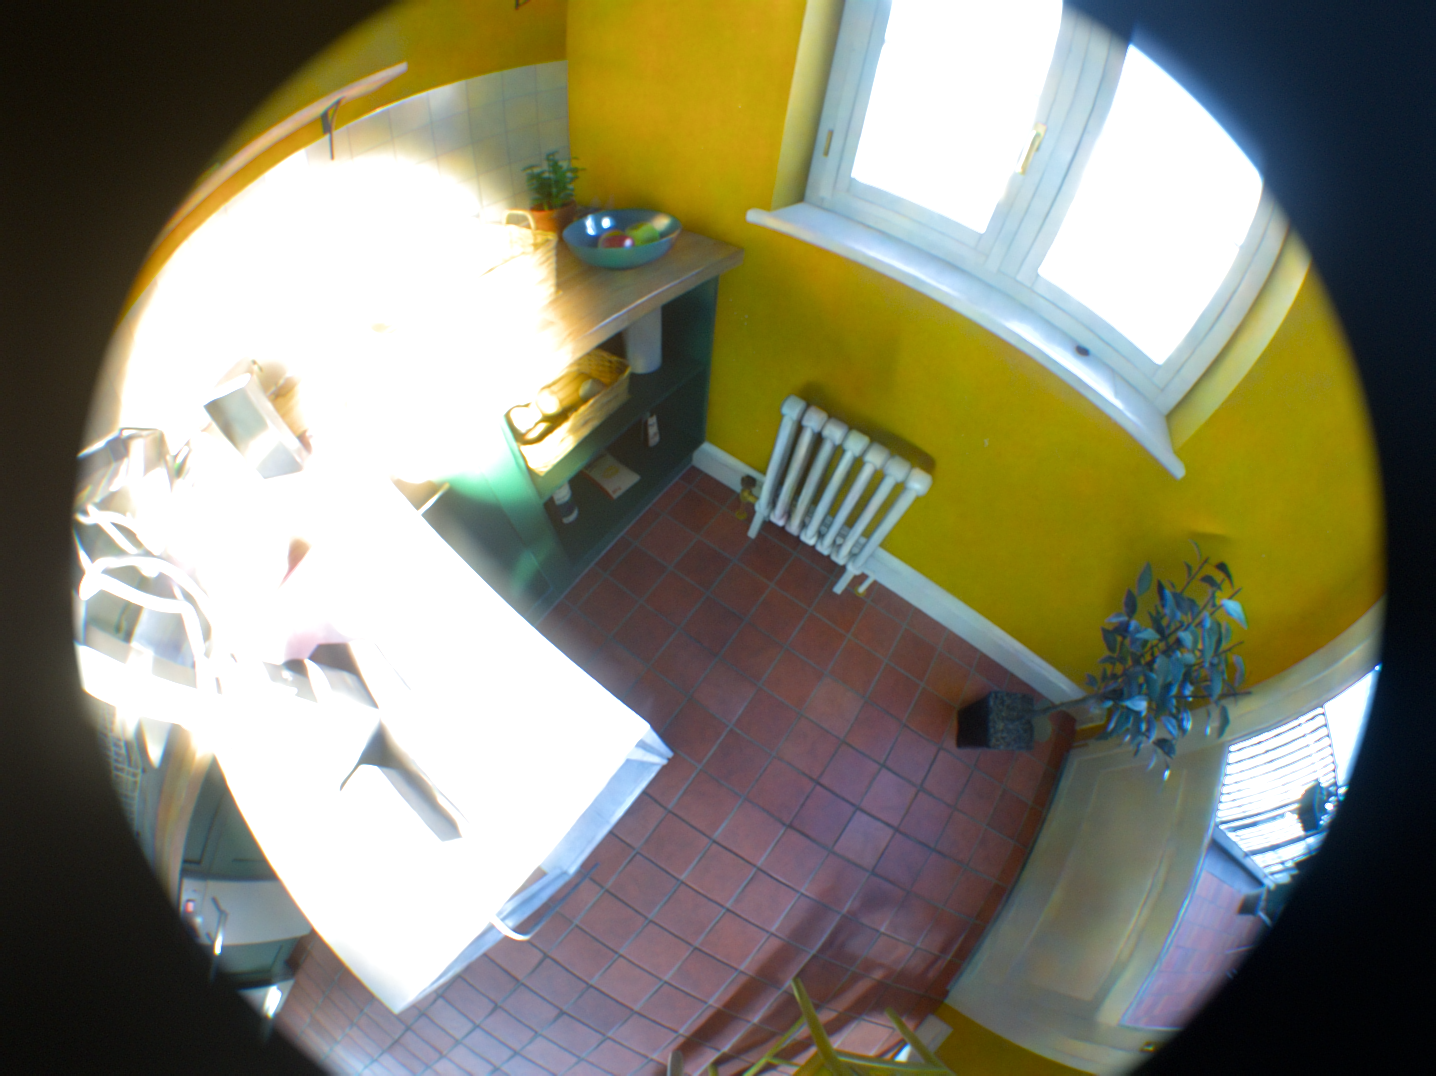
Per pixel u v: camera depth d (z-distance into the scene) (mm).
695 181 795
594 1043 729
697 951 943
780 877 1073
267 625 360
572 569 1271
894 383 956
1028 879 1013
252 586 407
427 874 248
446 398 590
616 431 1084
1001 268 709
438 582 422
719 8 370
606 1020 786
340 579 406
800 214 791
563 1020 761
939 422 957
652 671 1328
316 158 315
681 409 1475
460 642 396
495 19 310
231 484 449
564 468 1016
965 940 965
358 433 547
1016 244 645
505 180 772
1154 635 542
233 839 353
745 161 700
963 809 1191
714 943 960
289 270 460
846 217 820
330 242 508
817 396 1128
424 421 565
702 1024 813
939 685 1388
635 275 787
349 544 427
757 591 1487
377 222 578
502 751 355
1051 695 1365
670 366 1219
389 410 572
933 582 1393
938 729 1315
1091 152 372
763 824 1146
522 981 815
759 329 1063
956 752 1281
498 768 347
